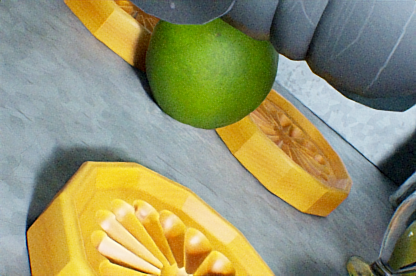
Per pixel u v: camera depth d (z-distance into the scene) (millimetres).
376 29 50
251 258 290
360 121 638
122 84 389
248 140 417
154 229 271
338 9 51
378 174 643
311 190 423
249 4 54
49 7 397
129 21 407
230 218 359
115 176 264
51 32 374
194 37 358
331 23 51
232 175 402
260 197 407
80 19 413
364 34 51
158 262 251
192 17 58
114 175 264
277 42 56
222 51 356
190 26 361
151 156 349
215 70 358
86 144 312
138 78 411
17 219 240
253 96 375
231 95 366
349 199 524
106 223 252
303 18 52
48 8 395
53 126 304
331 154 496
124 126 352
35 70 330
